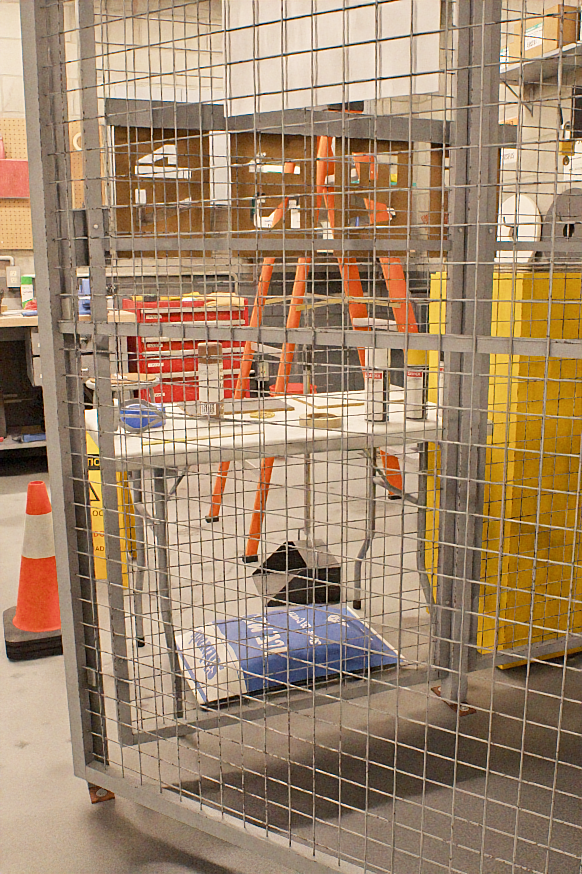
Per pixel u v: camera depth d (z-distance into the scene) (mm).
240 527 3580
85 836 1620
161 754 1904
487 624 2306
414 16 1068
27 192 4592
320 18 1136
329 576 2762
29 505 2399
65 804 1719
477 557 2049
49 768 1847
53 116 1474
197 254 1714
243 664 2163
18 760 1876
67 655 1657
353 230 1834
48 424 1555
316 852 1439
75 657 1645
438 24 1054
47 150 1446
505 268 2168
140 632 2444
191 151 1665
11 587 2914
